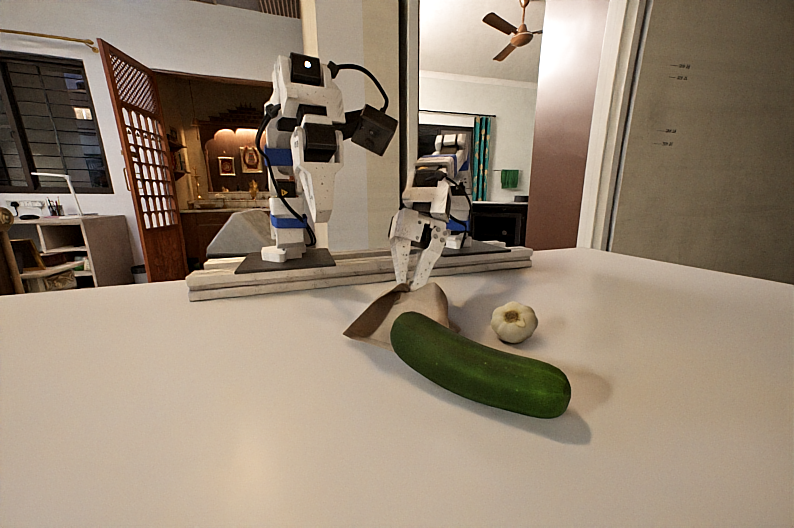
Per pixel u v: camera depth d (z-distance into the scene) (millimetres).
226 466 185
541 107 1755
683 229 1285
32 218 2423
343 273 541
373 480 174
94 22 2673
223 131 4092
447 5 3158
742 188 1331
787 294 488
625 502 163
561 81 1611
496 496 165
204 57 2916
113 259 2772
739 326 373
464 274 608
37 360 310
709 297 472
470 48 4081
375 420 219
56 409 240
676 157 1193
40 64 2694
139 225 2559
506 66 4670
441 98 5035
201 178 4141
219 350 320
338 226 876
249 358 303
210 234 3791
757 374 278
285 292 505
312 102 299
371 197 885
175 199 3053
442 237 370
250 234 1638
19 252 1533
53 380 276
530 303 447
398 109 857
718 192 1297
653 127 1131
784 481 178
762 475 181
